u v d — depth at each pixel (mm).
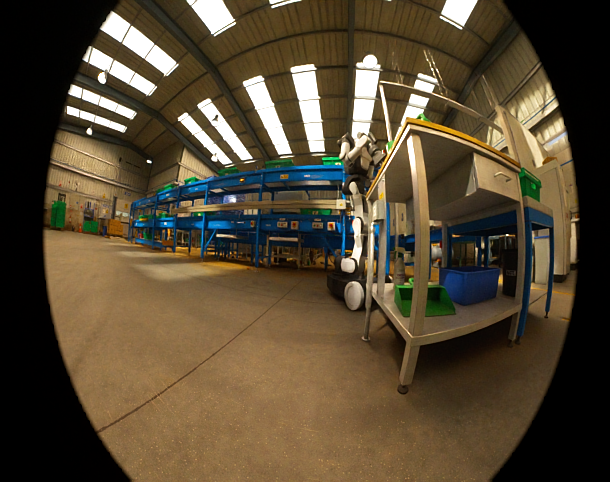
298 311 1162
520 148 767
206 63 3680
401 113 6164
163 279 1246
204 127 7384
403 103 5466
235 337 694
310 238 3421
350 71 4459
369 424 282
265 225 2805
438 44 2540
